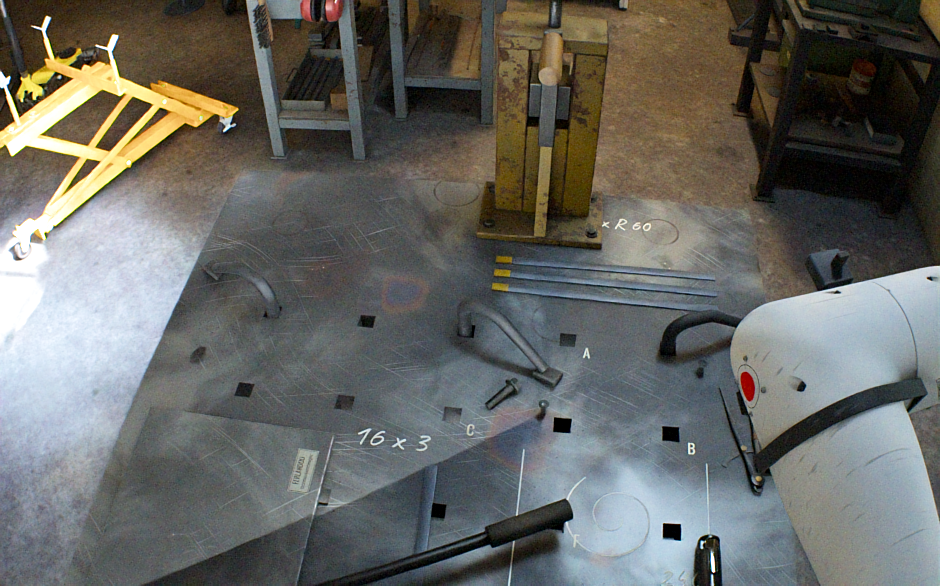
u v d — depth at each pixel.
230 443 1.097
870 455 0.423
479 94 3.160
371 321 1.286
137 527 0.998
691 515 1.026
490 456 1.098
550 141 1.181
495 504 1.046
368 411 1.150
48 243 2.605
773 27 3.667
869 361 0.456
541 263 1.347
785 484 0.464
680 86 3.228
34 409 2.112
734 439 1.107
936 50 2.225
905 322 0.470
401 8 2.696
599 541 1.005
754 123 3.056
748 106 3.062
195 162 2.891
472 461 1.092
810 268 0.676
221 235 1.406
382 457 1.097
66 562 1.785
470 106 3.101
